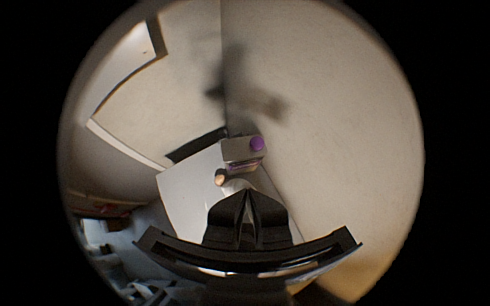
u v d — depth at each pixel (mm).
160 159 589
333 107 97
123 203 649
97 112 109
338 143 113
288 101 169
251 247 256
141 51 82
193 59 240
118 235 714
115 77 78
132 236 818
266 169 424
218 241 51
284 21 60
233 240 55
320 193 184
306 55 84
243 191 118
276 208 68
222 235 55
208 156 441
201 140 686
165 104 330
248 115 349
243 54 189
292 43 85
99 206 323
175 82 280
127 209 848
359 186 89
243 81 264
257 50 149
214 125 627
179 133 516
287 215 60
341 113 90
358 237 79
